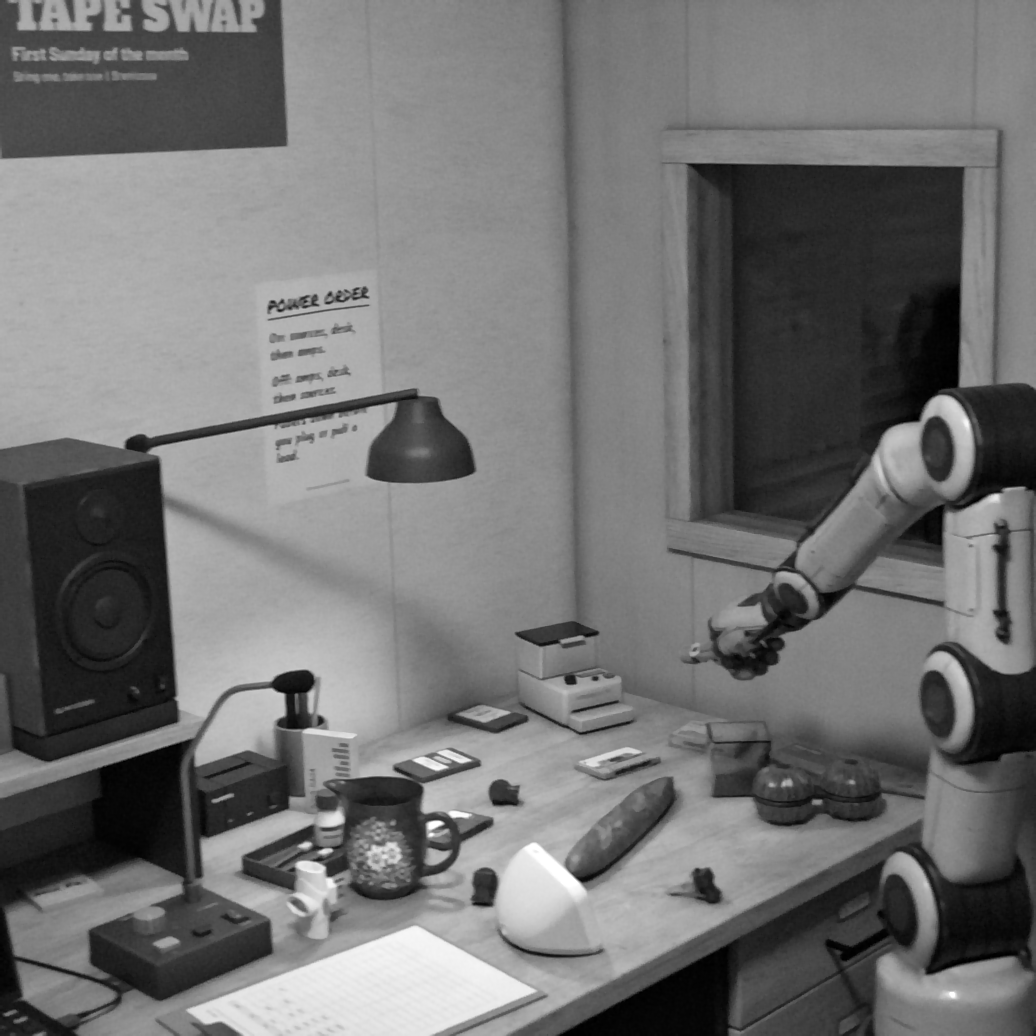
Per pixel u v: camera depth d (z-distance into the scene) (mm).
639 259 2781
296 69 2475
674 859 2277
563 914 2011
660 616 2875
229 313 2449
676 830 2364
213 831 2387
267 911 2168
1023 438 1761
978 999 1893
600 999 1972
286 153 2481
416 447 2200
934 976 1912
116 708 2124
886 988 1947
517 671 2925
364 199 2585
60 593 2050
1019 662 1801
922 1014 1910
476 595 2840
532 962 2024
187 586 2458
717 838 2336
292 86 2474
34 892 2218
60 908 2192
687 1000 2211
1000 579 1780
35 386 2261
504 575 2877
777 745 2650
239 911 2070
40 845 2350
